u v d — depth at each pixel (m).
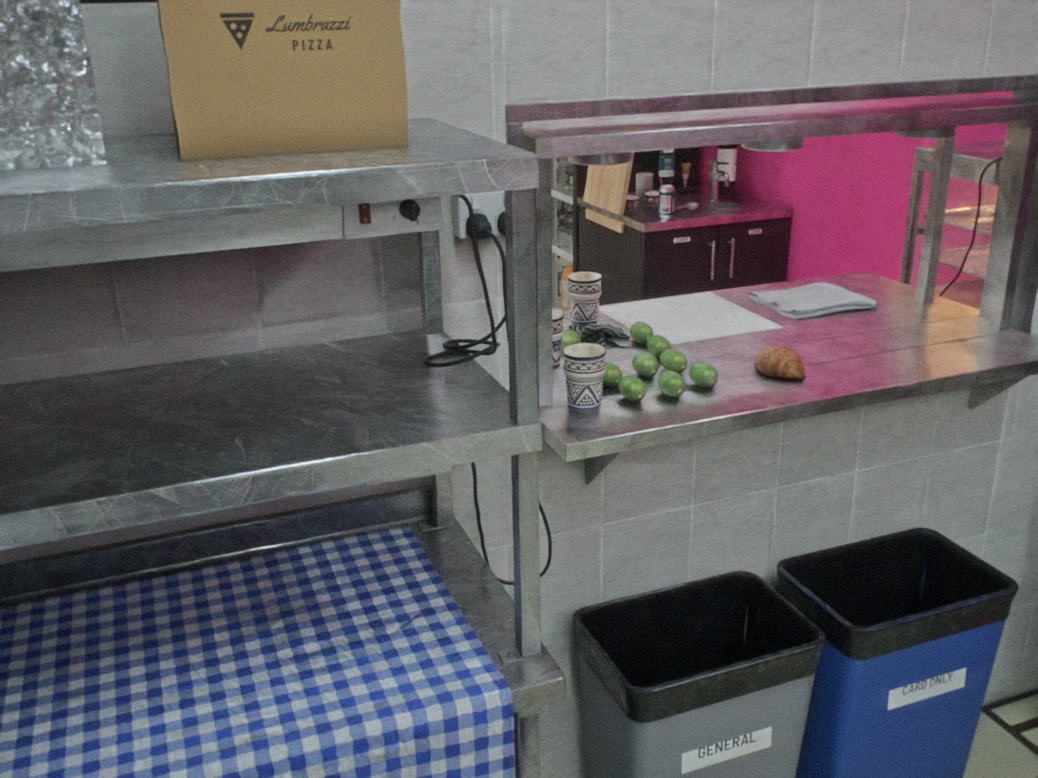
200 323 1.629
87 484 1.198
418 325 1.767
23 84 1.152
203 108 1.206
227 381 1.515
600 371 1.862
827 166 4.135
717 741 1.950
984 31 1.996
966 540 2.474
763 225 4.369
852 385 1.996
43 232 1.157
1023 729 2.635
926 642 2.069
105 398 1.459
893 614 2.398
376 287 1.717
